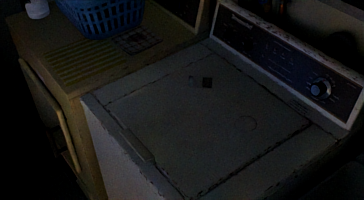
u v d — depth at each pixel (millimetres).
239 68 1529
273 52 1434
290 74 1396
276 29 1412
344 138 1269
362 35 1275
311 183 1307
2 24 2616
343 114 1267
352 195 1327
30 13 1839
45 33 1769
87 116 1484
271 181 1147
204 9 1649
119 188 1559
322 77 1294
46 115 1910
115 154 1379
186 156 1222
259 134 1274
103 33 1679
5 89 2857
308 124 1305
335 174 1224
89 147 1674
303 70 1350
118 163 1399
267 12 1418
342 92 1253
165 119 1342
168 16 1827
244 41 1505
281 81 1434
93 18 1715
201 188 1135
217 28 1635
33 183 2323
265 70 1482
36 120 2702
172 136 1285
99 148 1548
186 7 1715
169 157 1222
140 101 1412
